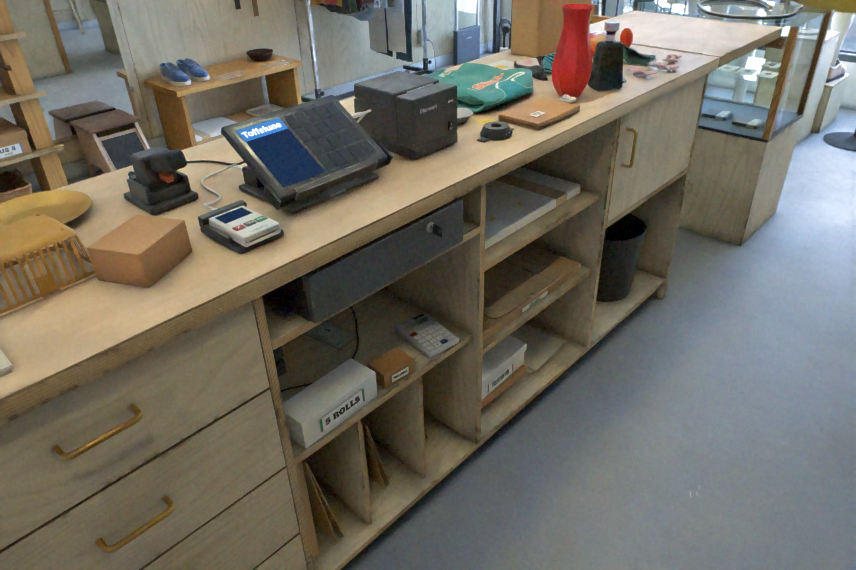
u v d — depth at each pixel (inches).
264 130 49.04
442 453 71.91
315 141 50.42
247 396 44.52
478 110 66.14
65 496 36.86
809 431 78.52
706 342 93.64
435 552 65.85
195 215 48.20
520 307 72.54
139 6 149.56
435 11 219.01
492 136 59.81
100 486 38.34
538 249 83.15
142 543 42.22
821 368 88.21
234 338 41.90
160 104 157.42
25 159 129.36
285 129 49.91
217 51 167.21
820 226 122.47
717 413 81.49
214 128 162.53
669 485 72.22
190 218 47.79
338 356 62.85
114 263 39.40
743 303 101.70
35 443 34.44
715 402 83.16
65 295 39.29
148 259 39.35
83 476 37.27
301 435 52.19
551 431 79.60
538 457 76.14
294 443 53.35
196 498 44.34
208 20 162.63
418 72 204.59
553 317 89.21
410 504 66.50
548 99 67.86
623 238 98.71
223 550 48.16
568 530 67.64
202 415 42.18
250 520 49.21
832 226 122.35
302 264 42.95
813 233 120.24
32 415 33.78
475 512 69.83
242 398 44.24
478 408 70.22
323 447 64.09
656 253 100.56
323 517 60.77
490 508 70.22
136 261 38.79
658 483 72.49
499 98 66.50
